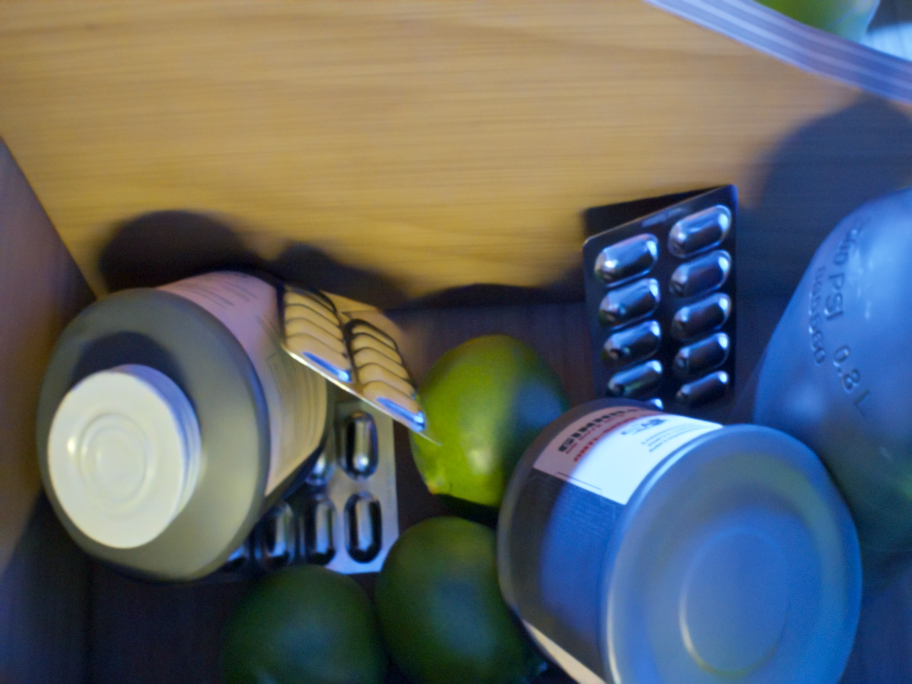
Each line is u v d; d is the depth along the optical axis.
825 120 0.407
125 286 0.499
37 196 0.431
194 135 0.402
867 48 0.399
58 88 0.373
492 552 0.438
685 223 0.445
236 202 0.443
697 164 0.431
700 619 0.335
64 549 0.454
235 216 0.452
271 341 0.428
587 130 0.410
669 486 0.328
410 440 0.471
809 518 0.346
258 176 0.428
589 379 0.520
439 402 0.454
